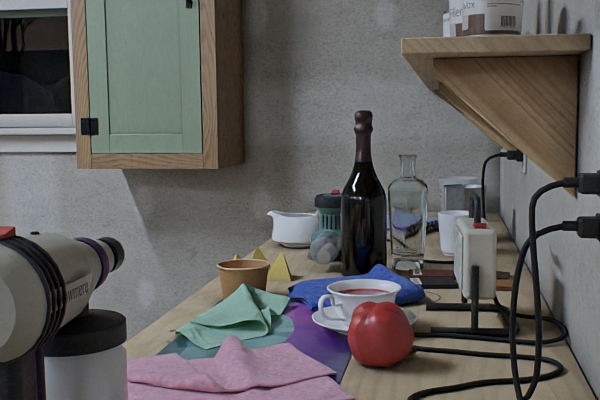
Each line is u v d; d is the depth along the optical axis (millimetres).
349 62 2439
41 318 566
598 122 855
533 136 989
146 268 2625
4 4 2647
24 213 2678
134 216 2613
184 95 2228
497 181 2403
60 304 585
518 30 974
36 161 2651
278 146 2506
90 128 2291
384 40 2414
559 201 1142
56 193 2651
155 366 936
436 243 1843
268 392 860
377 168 2460
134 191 2603
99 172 2617
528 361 967
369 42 2423
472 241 1065
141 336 1093
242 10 2478
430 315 1190
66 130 2567
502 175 2284
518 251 1728
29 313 557
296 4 2448
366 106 2445
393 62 2417
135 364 945
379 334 918
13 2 2641
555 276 1177
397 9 2398
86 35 2261
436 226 2048
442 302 1271
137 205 2607
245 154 2526
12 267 557
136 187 2601
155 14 2222
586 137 927
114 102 2270
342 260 1475
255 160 2523
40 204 2665
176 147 2248
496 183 2404
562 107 980
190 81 2221
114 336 687
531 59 980
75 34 2263
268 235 2542
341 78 2449
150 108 2254
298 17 2451
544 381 895
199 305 1268
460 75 996
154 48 2233
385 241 1468
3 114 2692
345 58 2440
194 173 2562
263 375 896
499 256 1670
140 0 2225
